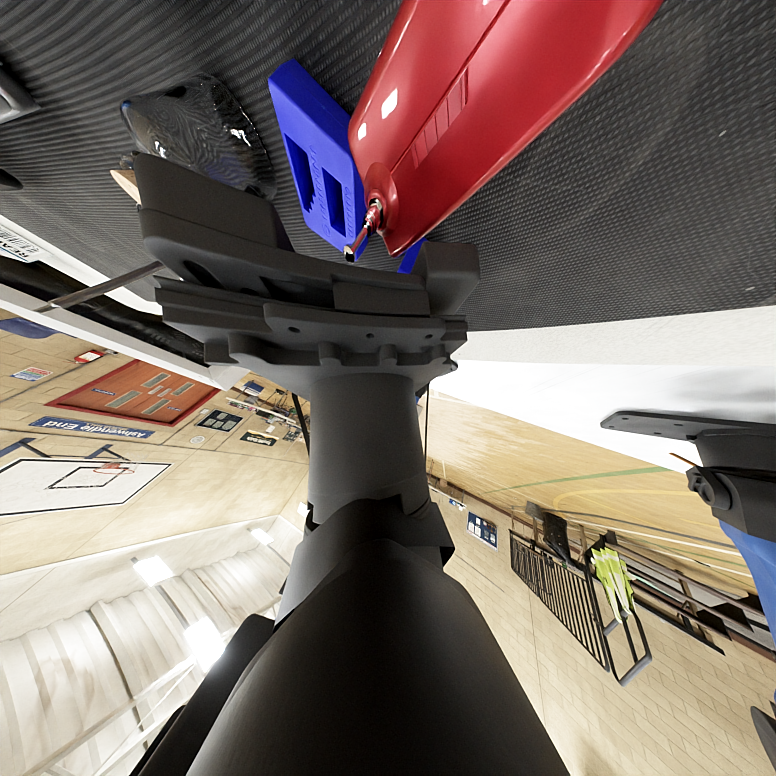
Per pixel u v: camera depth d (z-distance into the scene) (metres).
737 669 7.413
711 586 4.033
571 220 0.143
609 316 0.179
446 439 3.148
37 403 6.203
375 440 0.062
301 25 0.137
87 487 5.699
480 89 0.056
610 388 0.359
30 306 0.739
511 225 0.150
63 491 5.518
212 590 9.224
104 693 6.570
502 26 0.051
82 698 6.427
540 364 0.352
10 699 6.340
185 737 0.067
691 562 3.358
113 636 7.386
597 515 3.314
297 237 0.224
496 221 0.150
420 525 0.063
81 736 5.015
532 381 0.394
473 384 0.467
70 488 5.559
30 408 6.171
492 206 0.146
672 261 0.150
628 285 0.162
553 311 0.184
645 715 7.288
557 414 0.462
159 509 8.265
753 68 0.111
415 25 0.055
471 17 0.052
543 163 0.131
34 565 6.991
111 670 6.864
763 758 6.981
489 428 2.068
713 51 0.110
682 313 0.170
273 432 10.684
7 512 5.221
